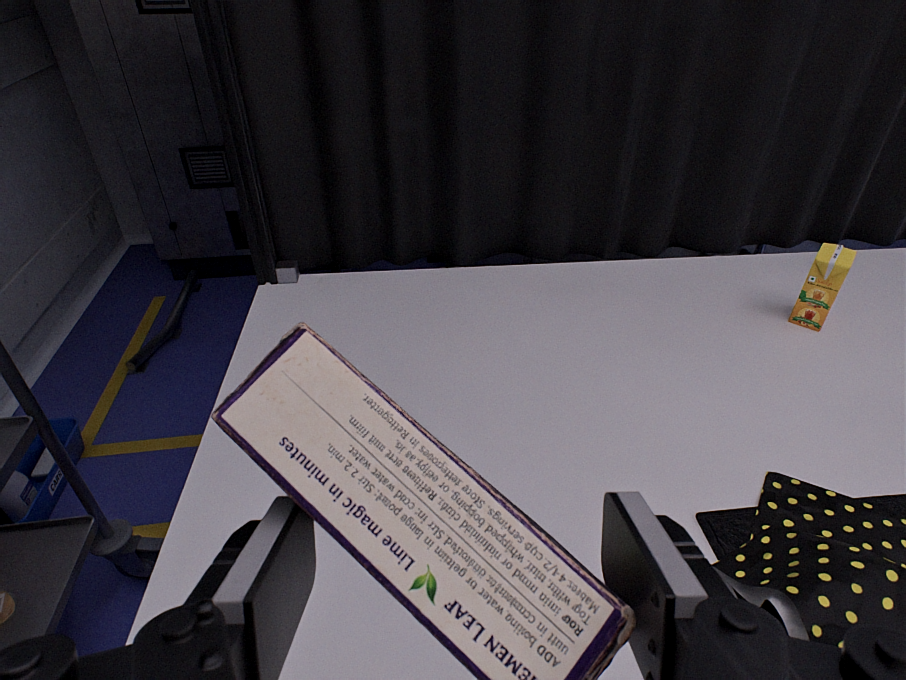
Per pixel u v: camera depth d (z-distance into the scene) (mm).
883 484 563
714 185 891
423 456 109
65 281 2252
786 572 437
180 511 537
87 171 2536
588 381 688
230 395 112
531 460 588
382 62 745
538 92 790
